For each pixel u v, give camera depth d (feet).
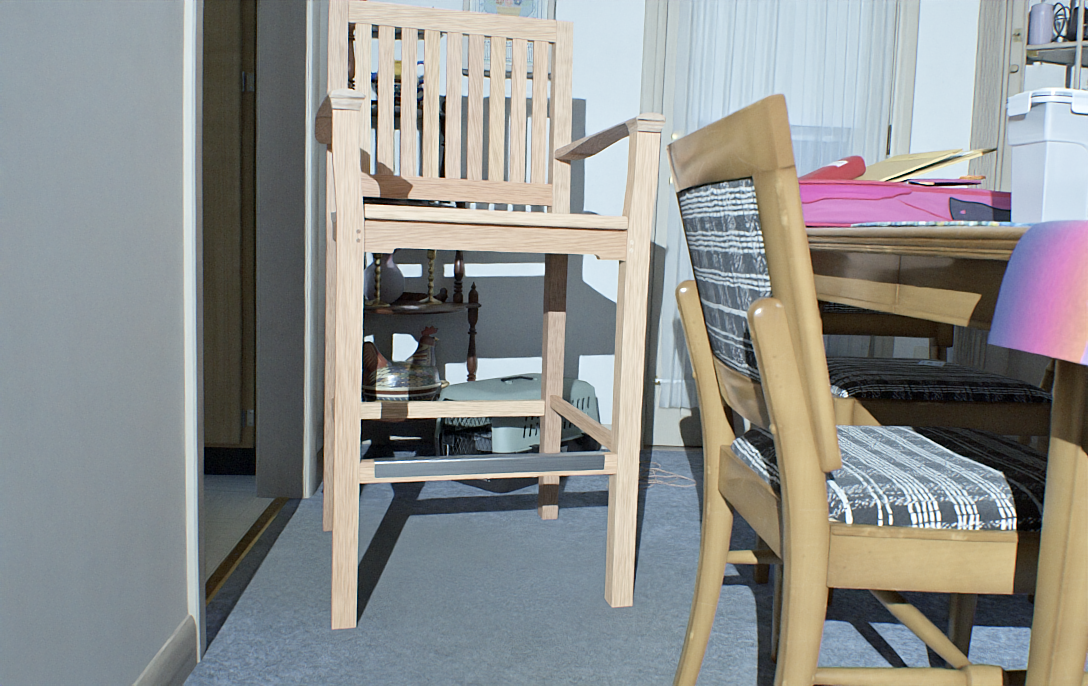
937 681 3.195
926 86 9.862
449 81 6.943
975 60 9.861
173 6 4.281
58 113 3.174
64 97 3.214
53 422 3.224
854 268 4.162
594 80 9.635
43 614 3.155
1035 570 3.126
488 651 5.114
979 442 3.995
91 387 3.540
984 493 3.240
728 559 4.405
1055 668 2.699
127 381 3.901
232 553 6.442
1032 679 2.788
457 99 6.967
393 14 6.790
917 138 9.922
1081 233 2.366
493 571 6.308
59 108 3.180
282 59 7.406
